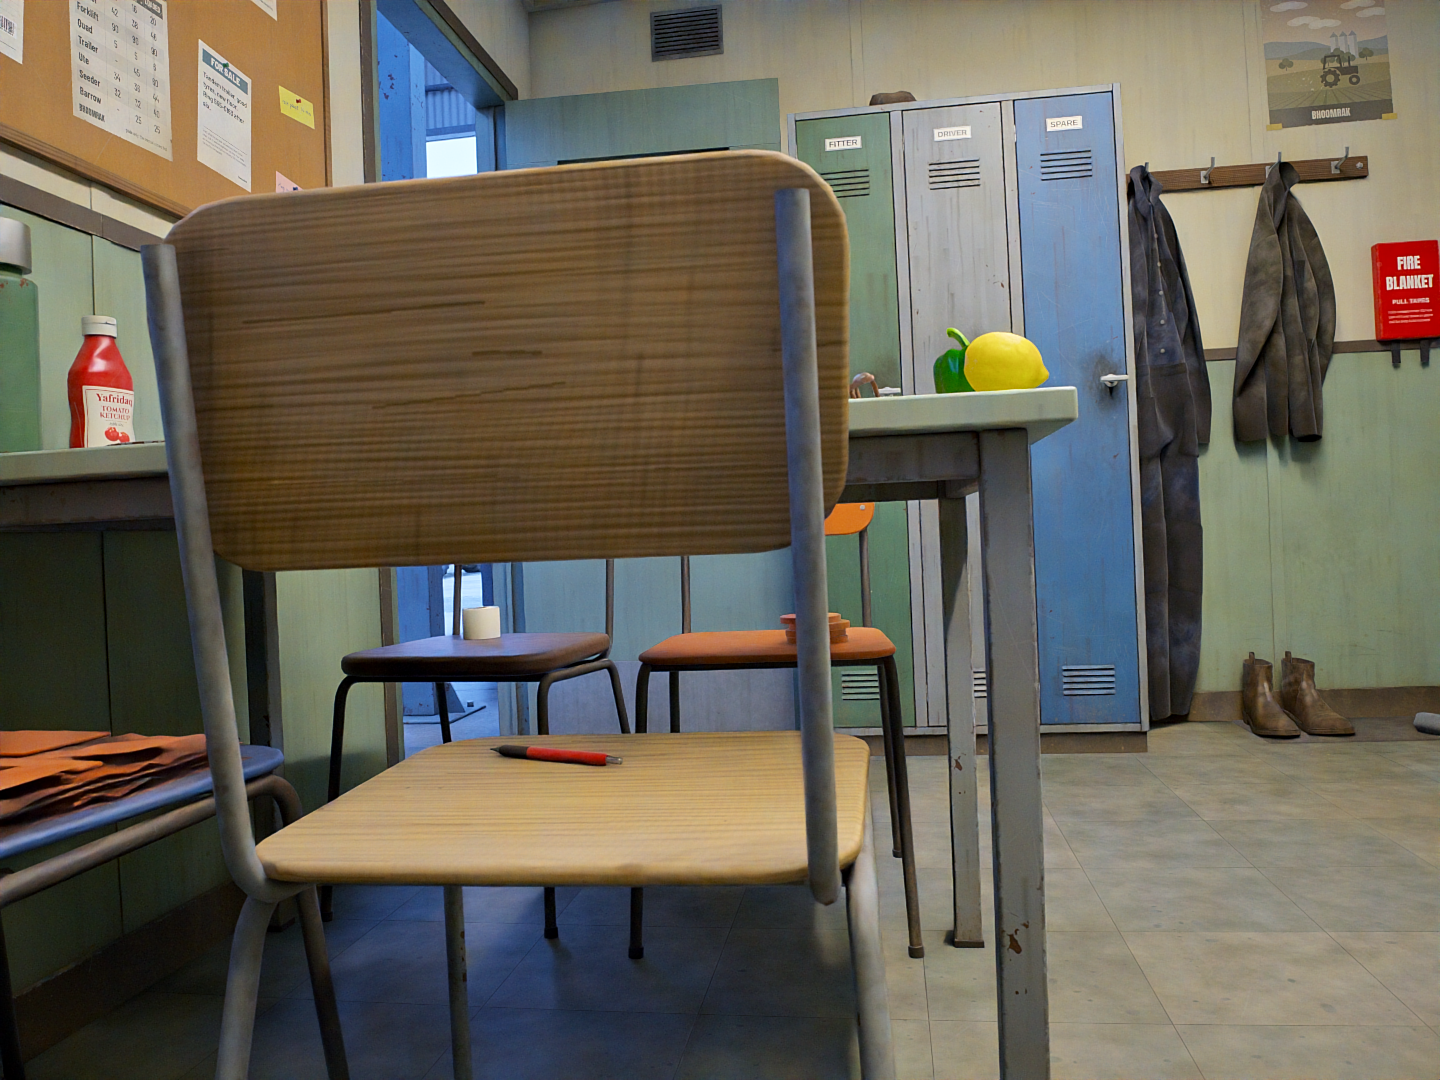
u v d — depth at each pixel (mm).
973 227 2788
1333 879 1727
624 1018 1347
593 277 541
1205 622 3132
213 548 589
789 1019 1325
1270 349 2991
